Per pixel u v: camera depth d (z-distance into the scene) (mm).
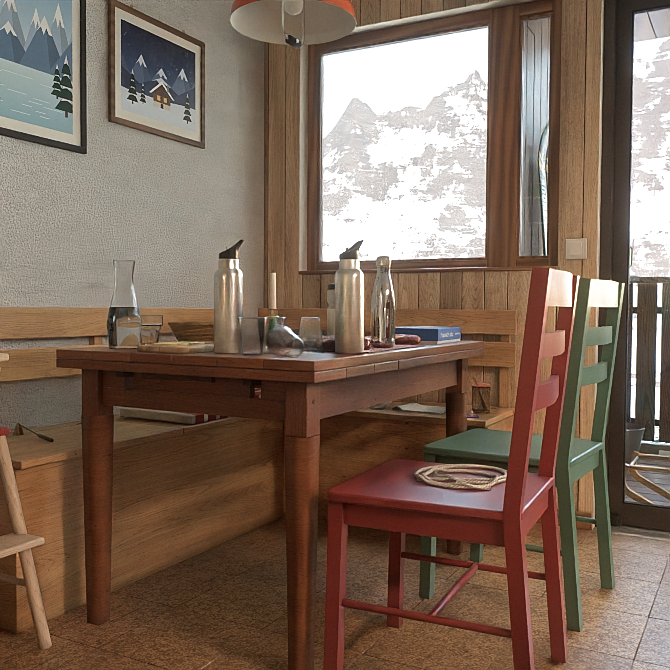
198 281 3273
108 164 2804
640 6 2960
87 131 2712
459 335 2694
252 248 3618
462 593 2329
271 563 2590
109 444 2086
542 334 1521
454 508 1595
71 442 2276
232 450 2841
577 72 2978
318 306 3561
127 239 2897
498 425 2892
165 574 2476
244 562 2597
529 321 1520
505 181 3200
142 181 2961
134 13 2878
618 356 3034
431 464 2016
